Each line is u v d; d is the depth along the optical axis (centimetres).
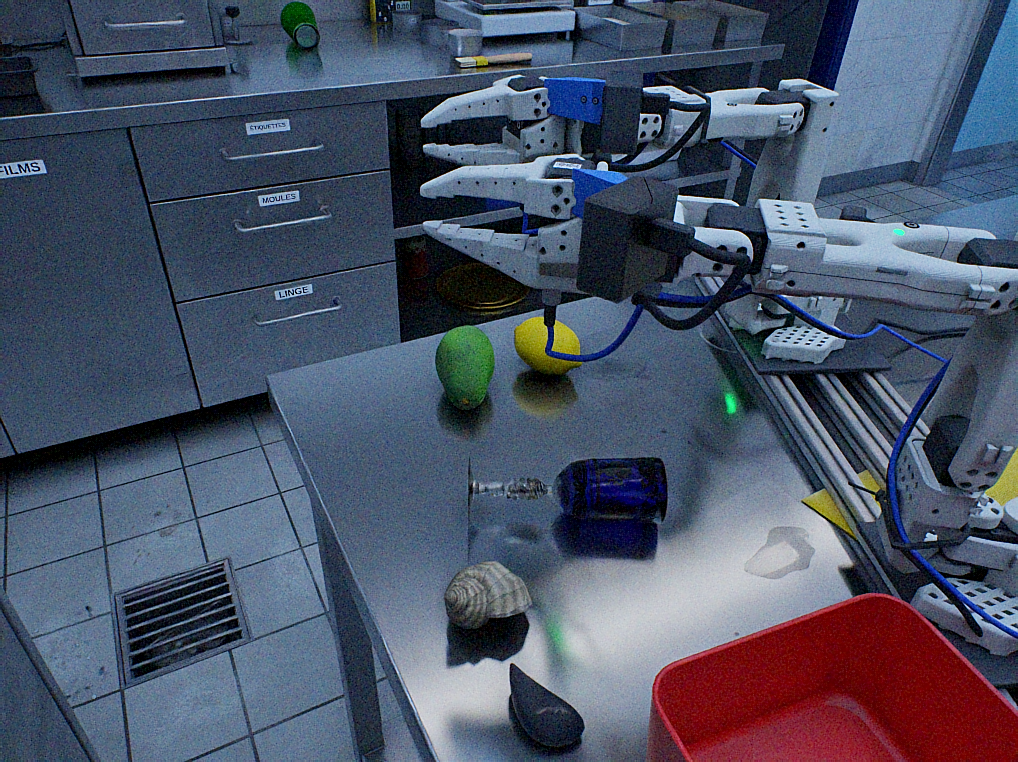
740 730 44.6
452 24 198.9
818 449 63.4
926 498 44.5
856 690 46.2
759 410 71.0
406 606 51.6
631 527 58.2
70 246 153.1
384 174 176.5
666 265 37.2
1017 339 38.0
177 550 170.1
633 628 50.7
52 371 165.2
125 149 148.1
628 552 56.2
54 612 155.7
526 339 71.9
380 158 173.9
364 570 54.0
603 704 46.1
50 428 172.0
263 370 189.9
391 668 48.3
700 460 64.9
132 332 168.8
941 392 45.4
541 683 47.2
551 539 57.0
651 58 191.3
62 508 179.5
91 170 147.3
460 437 66.4
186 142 152.6
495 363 76.0
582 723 43.7
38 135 138.6
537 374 74.7
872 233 38.9
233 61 166.6
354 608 89.6
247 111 153.2
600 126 47.8
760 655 41.1
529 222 277.9
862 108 339.8
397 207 200.1
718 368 76.6
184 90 152.4
